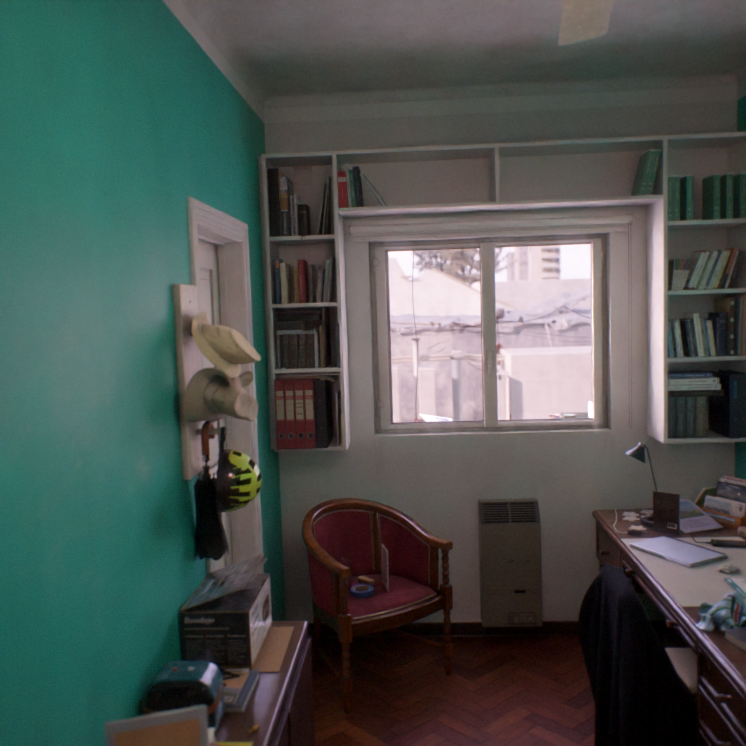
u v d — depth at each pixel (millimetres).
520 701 3592
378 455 4263
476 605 4304
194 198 2771
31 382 1562
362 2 2875
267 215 3905
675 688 2711
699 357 3843
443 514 4270
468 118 4077
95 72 1925
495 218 4085
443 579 3821
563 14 1884
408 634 4025
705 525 3693
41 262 1618
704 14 3114
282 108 4129
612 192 4063
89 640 1799
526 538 4118
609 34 3312
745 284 3835
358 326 4207
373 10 2956
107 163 1985
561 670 3879
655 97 4013
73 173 1783
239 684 2320
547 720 3422
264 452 3900
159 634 2276
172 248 2501
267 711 2211
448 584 3824
